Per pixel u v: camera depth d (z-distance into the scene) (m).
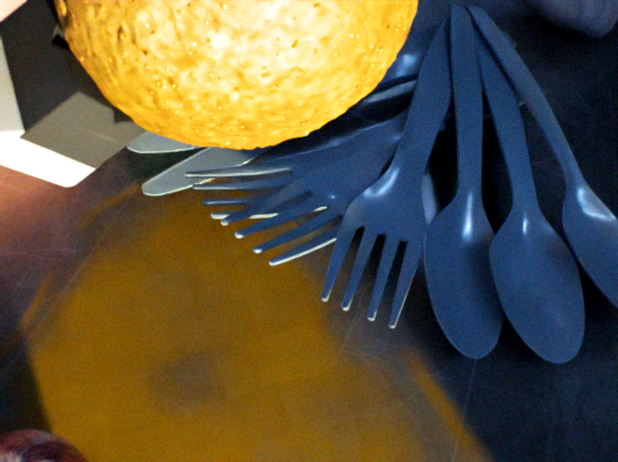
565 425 0.186
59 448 0.141
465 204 0.217
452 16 0.258
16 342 0.188
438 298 0.197
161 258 0.208
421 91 0.233
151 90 0.059
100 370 0.184
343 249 0.193
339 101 0.065
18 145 0.068
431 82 0.237
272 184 0.221
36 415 0.174
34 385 0.179
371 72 0.064
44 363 0.183
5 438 0.138
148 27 0.054
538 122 0.231
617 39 0.307
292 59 0.056
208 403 0.181
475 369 0.195
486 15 0.271
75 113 0.068
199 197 0.226
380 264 0.193
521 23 0.305
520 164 0.222
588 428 0.186
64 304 0.195
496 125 0.231
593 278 0.195
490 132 0.257
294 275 0.208
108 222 0.216
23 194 0.220
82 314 0.194
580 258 0.198
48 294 0.198
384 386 0.190
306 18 0.054
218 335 0.196
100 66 0.060
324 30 0.056
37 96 0.067
